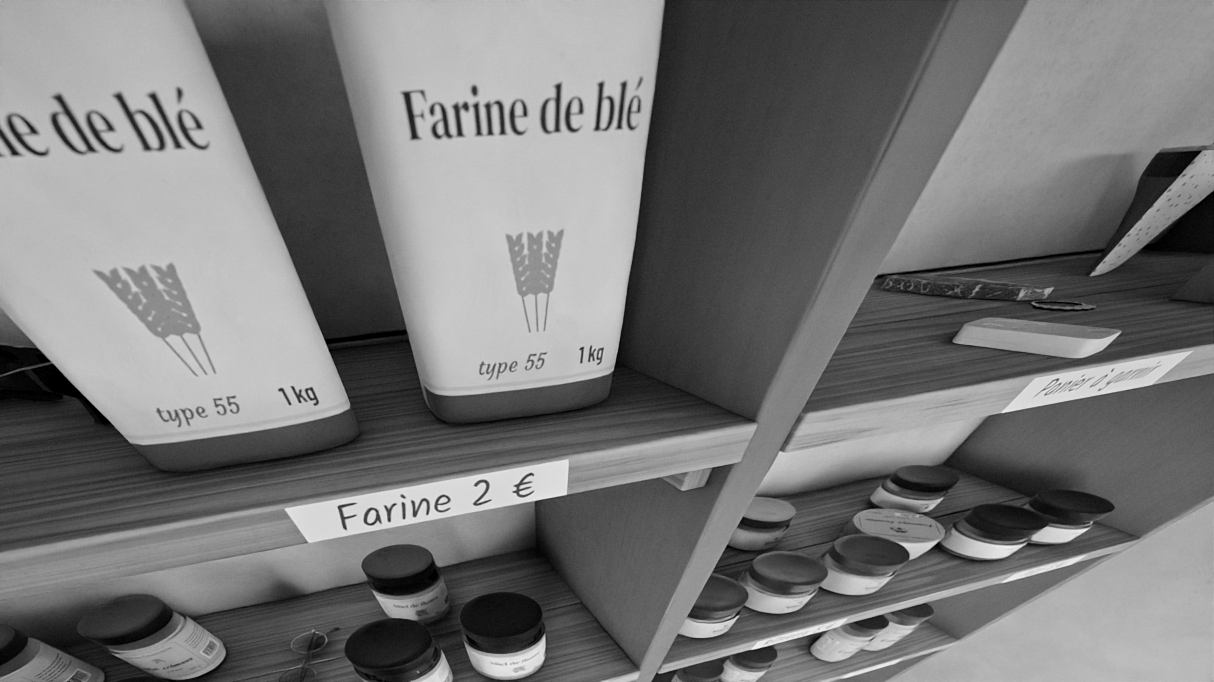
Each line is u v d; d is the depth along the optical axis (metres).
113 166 0.117
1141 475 0.558
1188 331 0.274
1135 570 0.649
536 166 0.143
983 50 0.118
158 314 0.144
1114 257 0.393
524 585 0.568
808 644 0.844
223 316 0.150
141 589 0.497
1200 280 0.316
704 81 0.168
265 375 0.169
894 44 0.120
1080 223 0.440
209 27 0.217
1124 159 0.399
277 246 0.145
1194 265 0.419
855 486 0.705
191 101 0.114
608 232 0.162
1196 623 0.617
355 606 0.555
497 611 0.393
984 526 0.525
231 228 0.133
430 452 0.201
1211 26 0.332
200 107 0.116
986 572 0.545
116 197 0.122
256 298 0.149
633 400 0.235
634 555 0.372
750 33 0.149
